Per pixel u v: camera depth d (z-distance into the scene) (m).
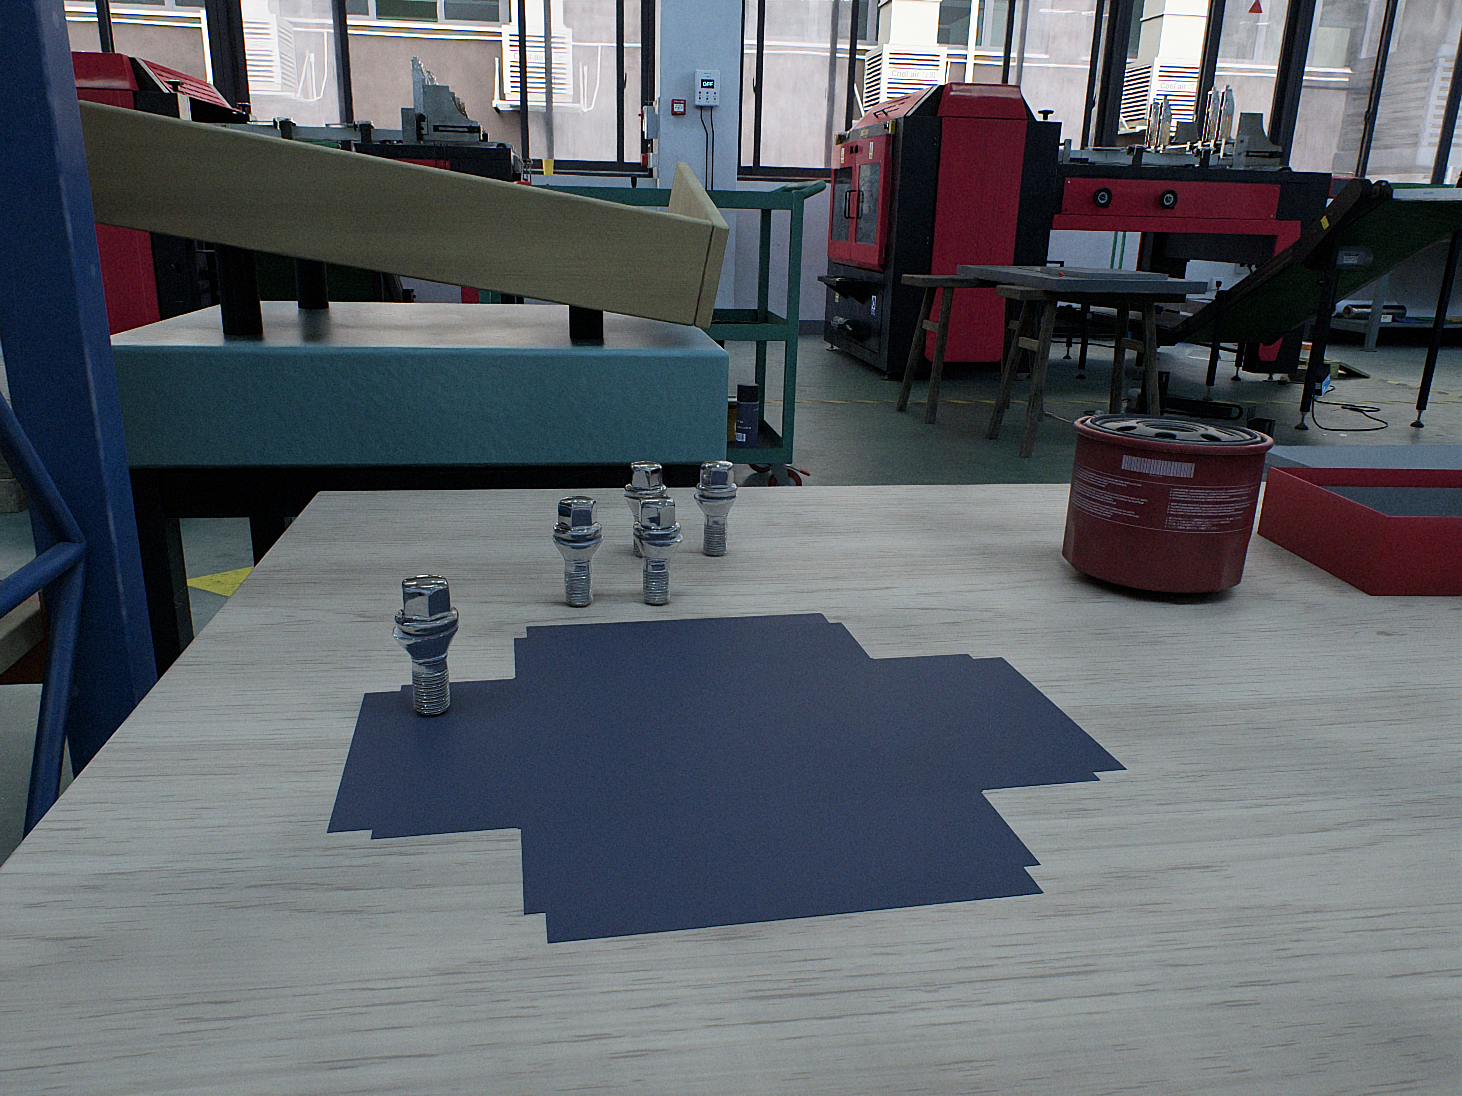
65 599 0.693
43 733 0.666
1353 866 0.345
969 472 3.656
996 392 5.352
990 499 0.784
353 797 0.369
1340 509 0.626
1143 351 3.948
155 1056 0.256
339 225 0.857
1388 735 0.435
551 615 0.539
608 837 0.350
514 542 0.655
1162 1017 0.277
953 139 5.266
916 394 5.229
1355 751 0.421
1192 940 0.307
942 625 0.540
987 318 5.550
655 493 0.615
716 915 0.312
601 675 0.471
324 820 0.356
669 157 7.063
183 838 0.344
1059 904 0.322
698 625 0.530
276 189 0.840
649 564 0.549
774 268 7.528
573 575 0.545
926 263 5.446
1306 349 7.533
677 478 0.960
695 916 0.312
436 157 5.266
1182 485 0.557
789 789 0.382
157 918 0.305
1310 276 4.849
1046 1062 0.262
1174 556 0.568
